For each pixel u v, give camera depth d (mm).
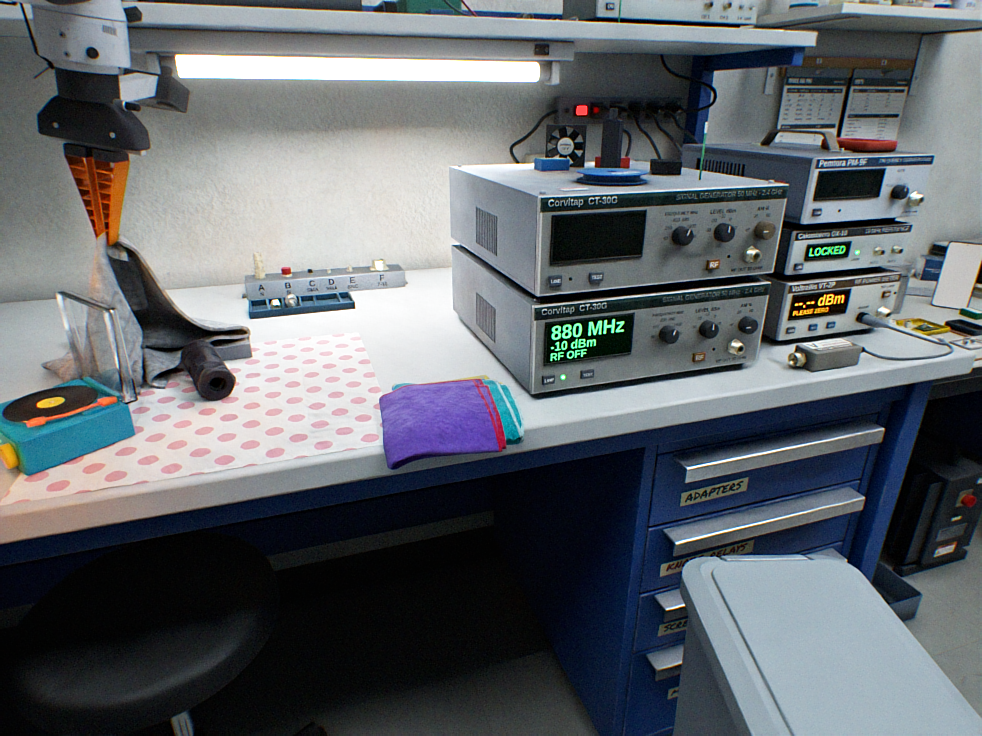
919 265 1793
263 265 1287
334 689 1374
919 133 1706
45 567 1314
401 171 1305
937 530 1648
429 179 1330
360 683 1388
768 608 788
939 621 1557
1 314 1097
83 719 708
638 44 1092
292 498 706
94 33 667
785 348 954
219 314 1099
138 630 805
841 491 1027
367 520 1528
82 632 802
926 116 1692
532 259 723
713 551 990
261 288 1173
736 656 729
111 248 797
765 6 1426
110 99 715
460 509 1606
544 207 687
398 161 1296
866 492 1064
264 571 909
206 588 875
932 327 1385
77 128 724
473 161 1345
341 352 933
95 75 694
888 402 993
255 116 1182
